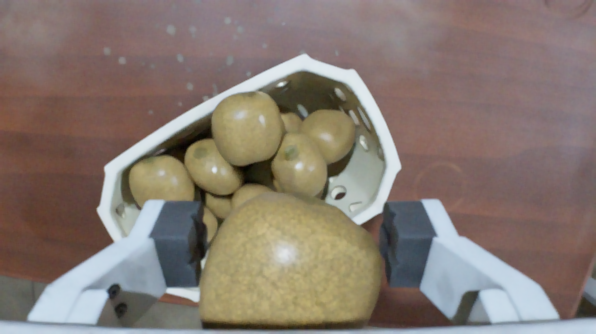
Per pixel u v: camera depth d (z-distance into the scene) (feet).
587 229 1.390
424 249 0.302
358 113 0.981
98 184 1.306
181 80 1.229
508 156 1.313
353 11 1.190
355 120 1.074
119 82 1.225
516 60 1.235
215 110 0.805
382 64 1.231
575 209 1.369
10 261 1.371
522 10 1.197
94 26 1.181
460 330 0.194
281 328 0.284
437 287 0.304
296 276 0.280
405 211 0.323
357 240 0.306
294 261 0.280
